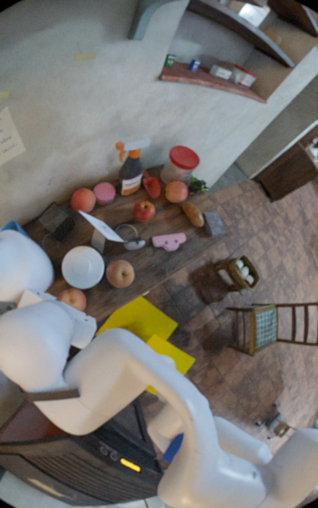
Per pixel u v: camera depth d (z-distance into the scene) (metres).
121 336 0.137
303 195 2.407
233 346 1.265
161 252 0.542
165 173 0.561
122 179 0.459
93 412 0.092
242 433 0.159
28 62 0.069
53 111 0.205
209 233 0.586
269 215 1.858
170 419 0.245
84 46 0.095
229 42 0.208
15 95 0.114
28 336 0.090
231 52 0.265
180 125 0.457
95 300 0.460
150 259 0.528
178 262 0.549
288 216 2.010
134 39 0.107
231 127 0.577
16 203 0.363
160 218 0.568
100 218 0.517
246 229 1.675
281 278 1.681
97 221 0.429
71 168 0.404
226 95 0.357
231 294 1.451
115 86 0.222
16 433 0.157
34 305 0.137
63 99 0.192
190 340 1.266
